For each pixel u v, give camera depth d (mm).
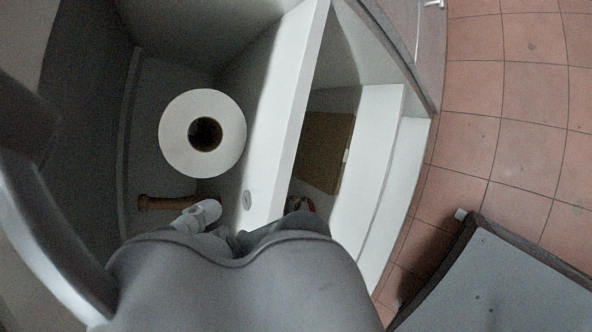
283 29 187
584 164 164
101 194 259
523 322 119
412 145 488
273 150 172
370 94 359
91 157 210
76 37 103
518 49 287
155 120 438
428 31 278
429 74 314
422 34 256
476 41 388
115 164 342
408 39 217
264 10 187
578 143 177
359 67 295
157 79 411
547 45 213
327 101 459
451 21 445
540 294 114
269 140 180
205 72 494
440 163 502
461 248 251
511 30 291
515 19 272
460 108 452
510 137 333
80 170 175
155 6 171
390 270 587
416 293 421
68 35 89
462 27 417
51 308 62
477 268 206
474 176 413
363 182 359
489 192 374
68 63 106
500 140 356
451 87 473
